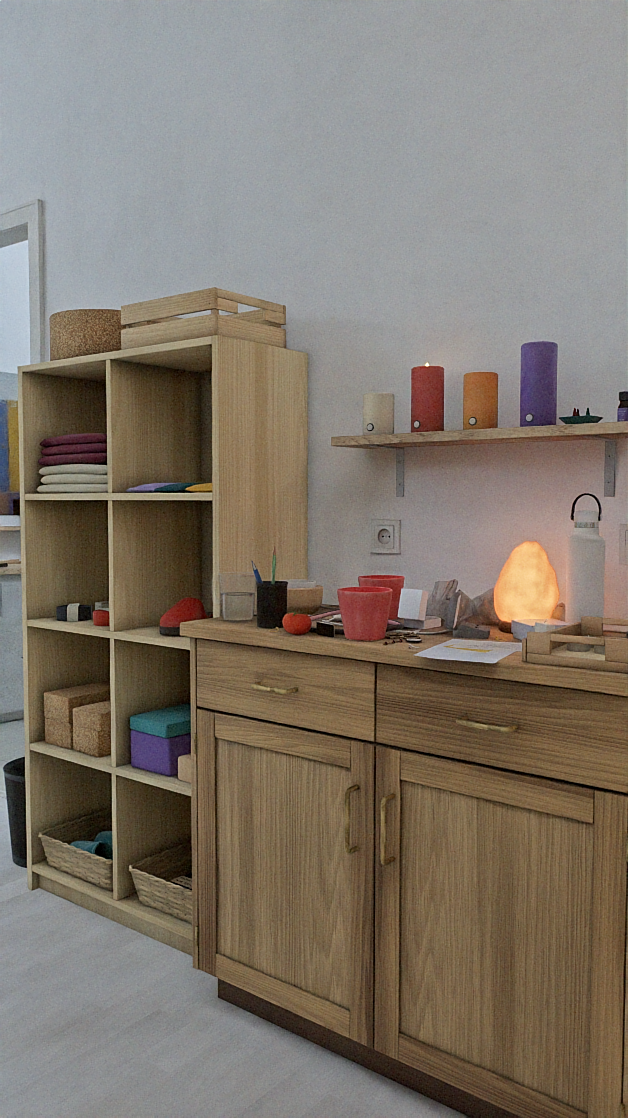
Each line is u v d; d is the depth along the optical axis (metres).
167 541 2.516
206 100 2.555
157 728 2.330
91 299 2.912
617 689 1.398
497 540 2.061
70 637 2.740
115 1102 1.733
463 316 2.087
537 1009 1.535
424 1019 1.679
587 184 1.893
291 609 2.125
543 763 1.500
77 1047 1.907
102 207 2.856
